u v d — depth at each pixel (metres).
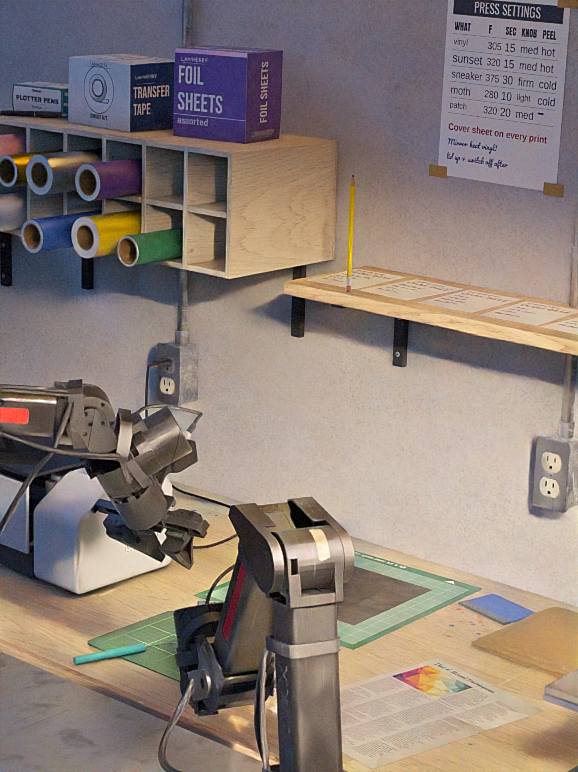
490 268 2.775
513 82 2.688
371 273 2.862
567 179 2.657
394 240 2.889
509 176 2.721
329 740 1.776
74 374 3.453
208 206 2.820
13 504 2.151
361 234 2.931
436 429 2.898
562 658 2.552
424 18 2.777
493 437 2.826
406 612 2.722
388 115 2.854
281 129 3.005
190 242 2.843
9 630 2.610
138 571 2.815
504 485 2.828
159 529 2.203
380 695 2.431
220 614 2.015
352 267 2.955
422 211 2.842
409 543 2.975
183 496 3.227
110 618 2.666
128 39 3.205
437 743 2.295
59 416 2.113
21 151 3.056
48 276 3.454
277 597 1.793
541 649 2.581
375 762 2.239
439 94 2.782
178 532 2.196
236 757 2.166
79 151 2.937
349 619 2.686
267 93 2.872
